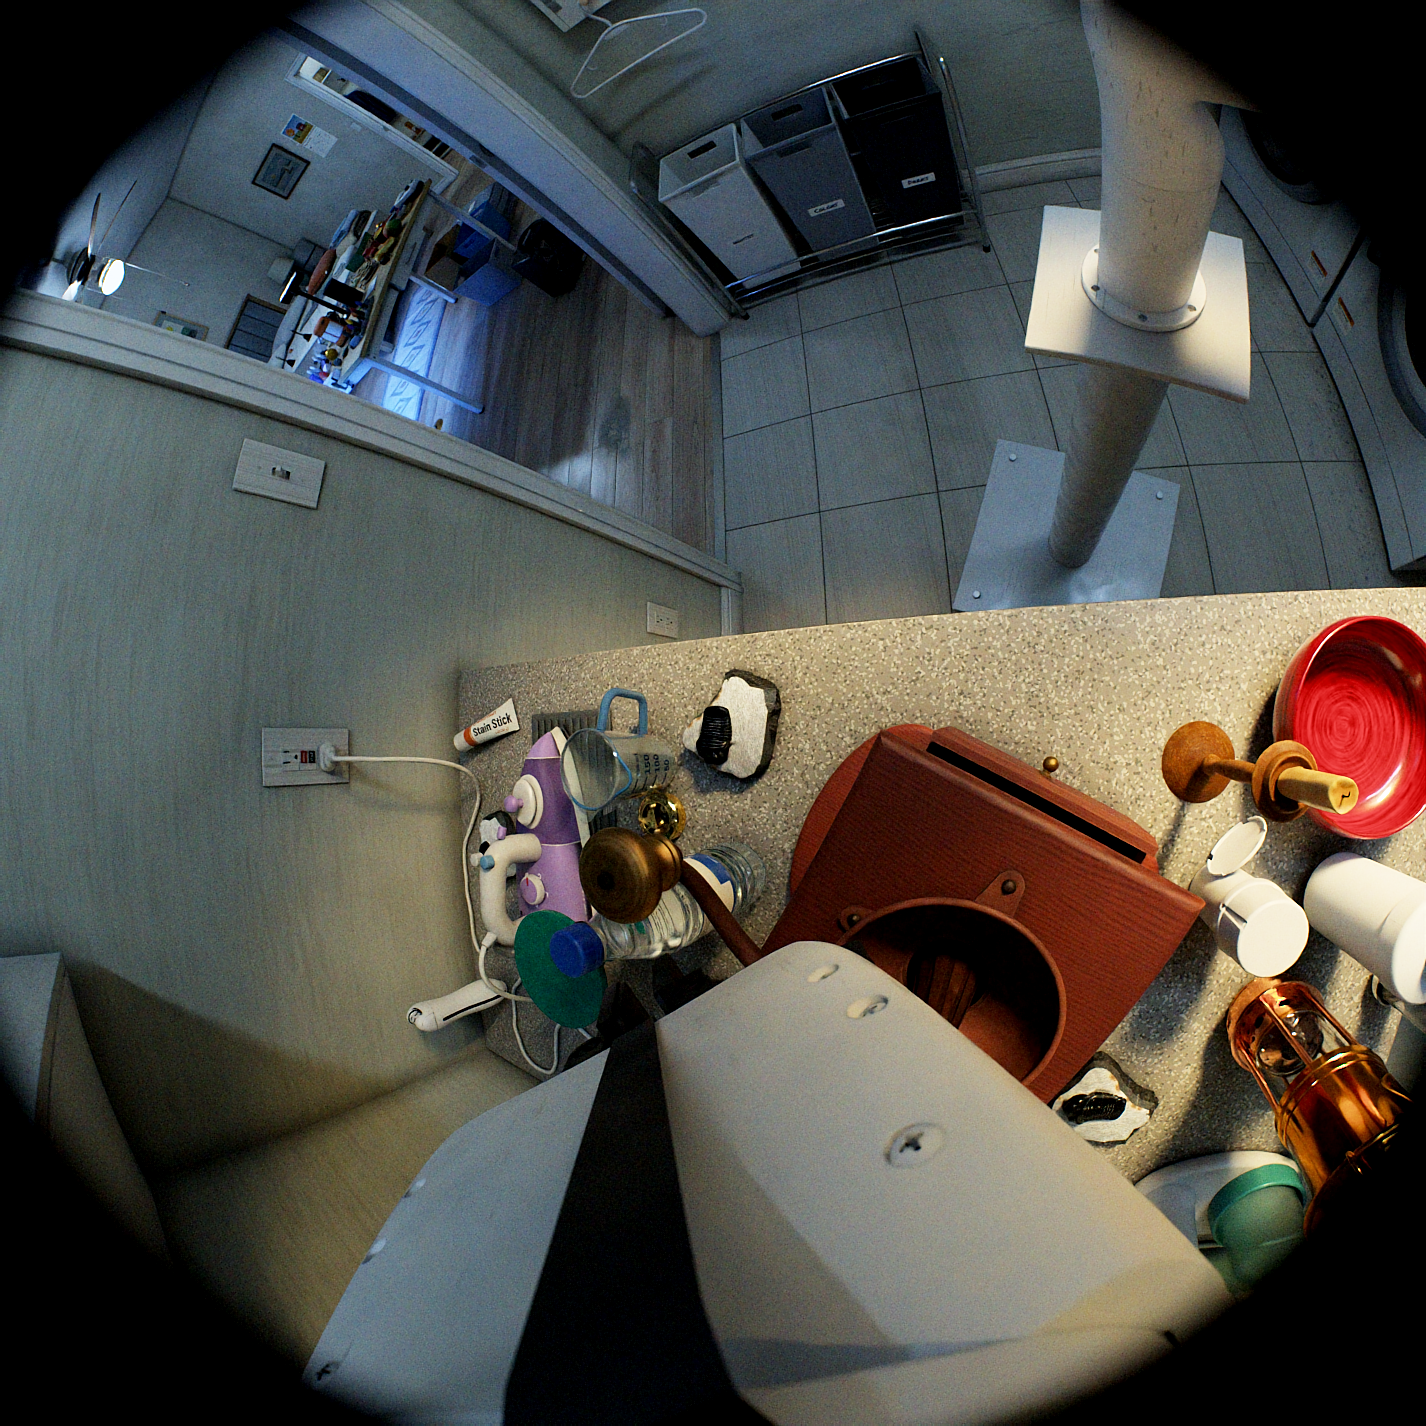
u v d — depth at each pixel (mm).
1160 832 287
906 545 1266
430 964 634
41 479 237
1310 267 514
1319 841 216
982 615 365
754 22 631
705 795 485
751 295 1538
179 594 389
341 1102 469
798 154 891
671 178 1098
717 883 378
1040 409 1076
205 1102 322
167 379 331
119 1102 237
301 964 476
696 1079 58
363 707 593
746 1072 55
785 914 288
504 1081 609
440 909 664
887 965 247
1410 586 555
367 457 586
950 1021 183
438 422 2597
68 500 268
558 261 2074
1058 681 334
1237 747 260
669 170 1092
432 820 671
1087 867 206
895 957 247
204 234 2705
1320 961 200
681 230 1326
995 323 1123
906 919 236
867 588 1318
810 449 1413
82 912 269
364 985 542
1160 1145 240
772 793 450
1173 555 916
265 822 468
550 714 594
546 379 2082
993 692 359
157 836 356
